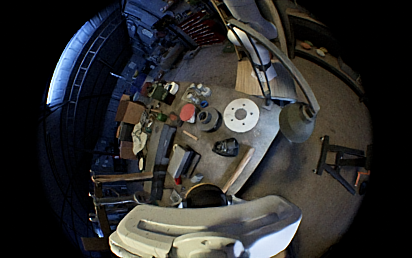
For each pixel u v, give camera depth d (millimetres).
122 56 3072
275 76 434
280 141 936
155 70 4382
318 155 601
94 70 1442
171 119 784
